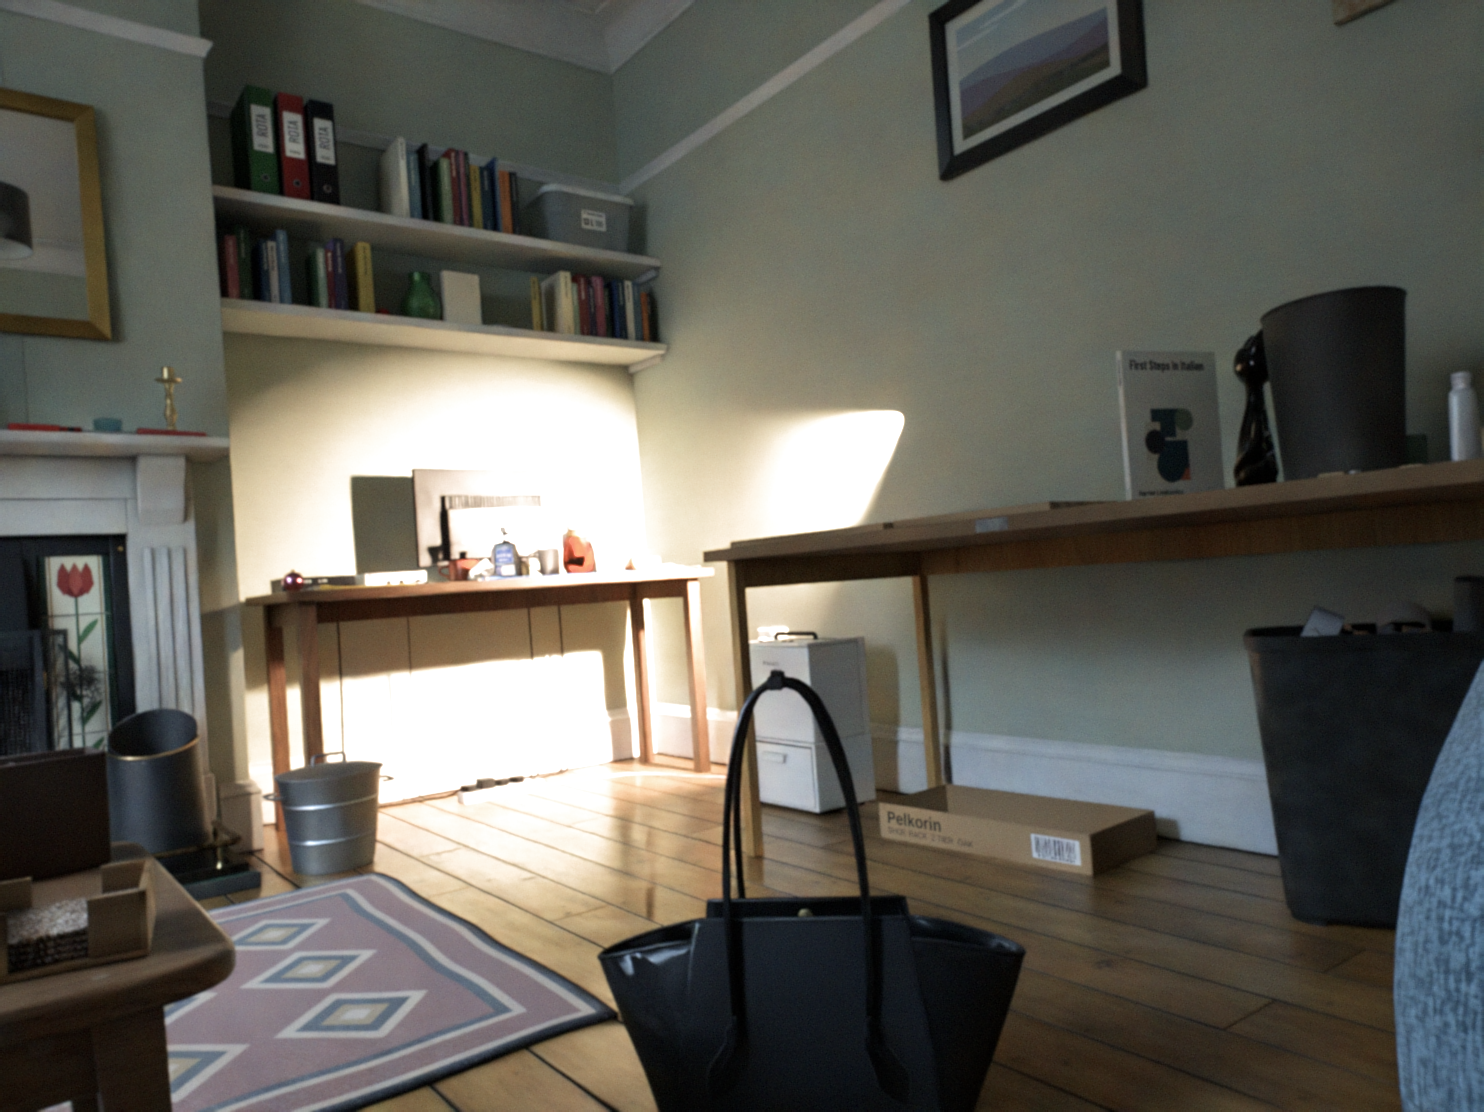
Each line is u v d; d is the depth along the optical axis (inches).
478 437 150.81
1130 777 98.03
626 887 91.35
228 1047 62.98
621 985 47.23
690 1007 45.68
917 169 117.01
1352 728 69.59
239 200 123.85
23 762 42.01
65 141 110.07
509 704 151.31
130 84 114.58
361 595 117.21
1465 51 75.72
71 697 107.33
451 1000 67.50
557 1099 53.95
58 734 106.52
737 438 145.70
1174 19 92.61
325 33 141.38
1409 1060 6.32
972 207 111.05
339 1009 67.49
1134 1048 55.31
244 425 132.35
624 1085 54.92
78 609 108.09
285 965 76.78
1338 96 82.32
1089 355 100.52
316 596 114.35
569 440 159.57
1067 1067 53.68
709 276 149.32
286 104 128.15
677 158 153.98
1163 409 73.47
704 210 149.59
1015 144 105.07
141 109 115.04
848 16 124.74
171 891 35.99
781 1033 44.75
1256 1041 55.49
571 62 163.10
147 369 113.76
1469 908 6.15
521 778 139.43
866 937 44.50
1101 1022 58.60
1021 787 108.10
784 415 137.30
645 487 165.57
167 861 99.12
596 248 152.12
